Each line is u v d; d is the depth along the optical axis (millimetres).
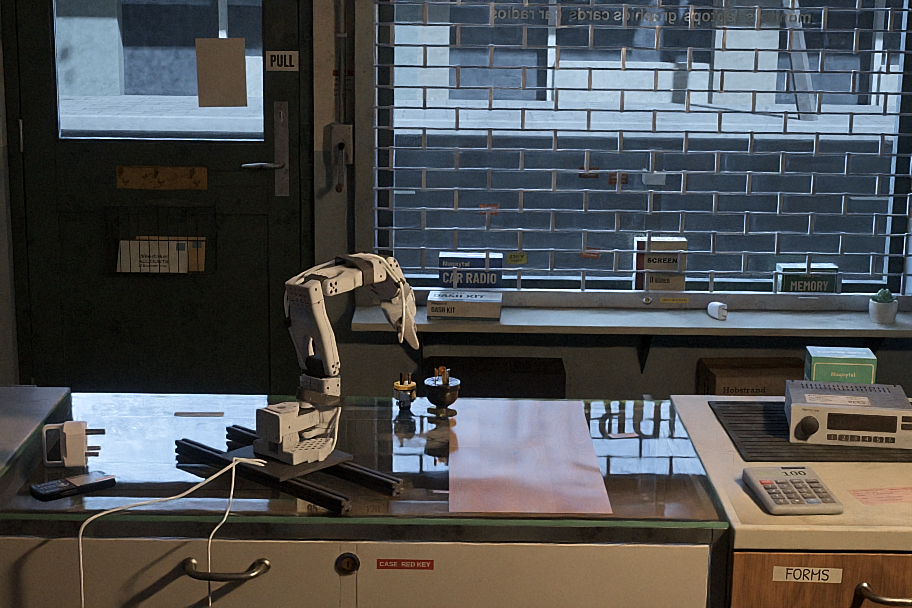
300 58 4810
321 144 4824
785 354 4977
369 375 4989
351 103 4796
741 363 4863
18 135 4861
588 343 4967
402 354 4974
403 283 2294
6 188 4872
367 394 5003
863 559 2040
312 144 4869
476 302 4683
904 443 2342
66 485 2114
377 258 2265
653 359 4980
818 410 2349
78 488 2108
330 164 4838
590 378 4993
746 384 4724
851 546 2034
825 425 2353
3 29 4788
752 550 2044
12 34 4791
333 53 4762
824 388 2473
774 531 2029
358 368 4984
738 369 4794
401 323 2323
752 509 2095
